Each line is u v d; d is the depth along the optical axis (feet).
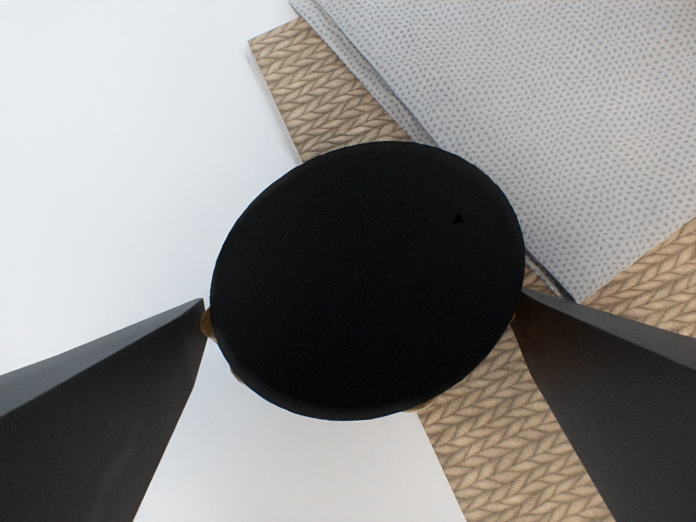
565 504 0.442
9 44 0.583
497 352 0.470
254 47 0.550
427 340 0.283
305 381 0.291
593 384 0.257
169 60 0.564
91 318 0.515
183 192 0.533
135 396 0.258
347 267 0.330
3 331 0.519
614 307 0.470
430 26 0.522
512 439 0.455
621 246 0.450
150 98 0.557
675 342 0.223
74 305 0.519
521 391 0.462
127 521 0.254
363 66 0.531
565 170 0.483
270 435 0.480
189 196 0.532
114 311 0.514
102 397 0.231
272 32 0.551
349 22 0.531
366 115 0.525
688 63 0.493
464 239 0.316
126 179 0.541
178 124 0.548
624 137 0.484
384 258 0.326
